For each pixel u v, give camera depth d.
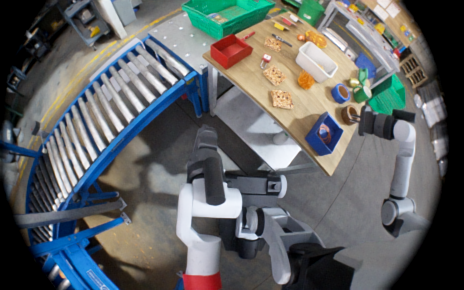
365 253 0.137
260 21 1.016
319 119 0.601
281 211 0.644
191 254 0.235
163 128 1.391
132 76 0.825
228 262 1.124
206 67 0.830
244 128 1.226
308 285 0.167
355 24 1.073
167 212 1.211
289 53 0.714
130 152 1.314
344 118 0.625
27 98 1.354
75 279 0.302
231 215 0.283
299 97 0.645
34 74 1.501
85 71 1.520
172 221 1.194
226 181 1.106
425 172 1.512
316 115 0.630
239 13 1.025
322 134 0.605
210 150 0.369
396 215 0.217
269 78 0.646
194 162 0.339
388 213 0.249
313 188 1.335
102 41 1.672
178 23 0.974
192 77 0.906
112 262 1.002
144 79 1.511
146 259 1.068
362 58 1.551
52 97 1.396
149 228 1.157
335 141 0.542
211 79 0.855
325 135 0.605
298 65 0.697
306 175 1.363
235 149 1.385
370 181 1.383
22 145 1.140
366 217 1.264
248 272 1.101
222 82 1.362
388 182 1.394
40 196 0.581
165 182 1.275
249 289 1.044
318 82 0.681
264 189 1.126
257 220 0.622
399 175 0.260
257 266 1.122
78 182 0.664
